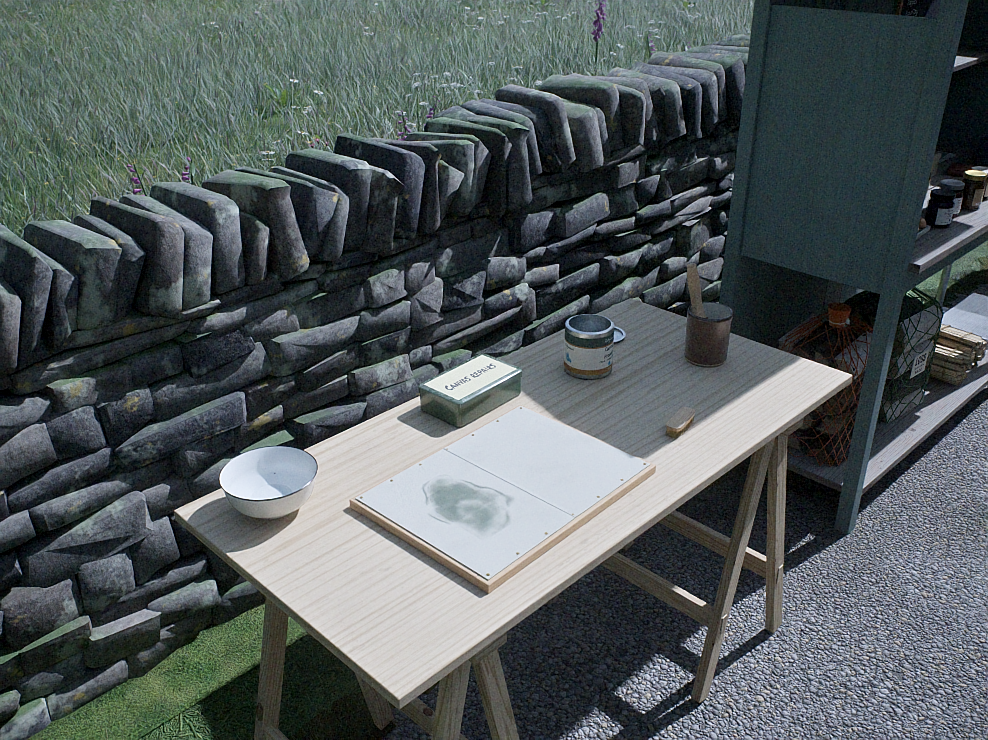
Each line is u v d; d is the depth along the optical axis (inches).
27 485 83.15
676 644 96.99
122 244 83.35
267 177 95.76
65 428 84.28
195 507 67.08
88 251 81.26
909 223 95.08
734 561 84.74
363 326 104.80
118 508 88.69
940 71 88.42
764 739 86.52
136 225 86.18
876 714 89.04
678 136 136.26
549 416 77.80
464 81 363.46
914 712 89.26
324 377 102.99
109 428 87.03
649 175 135.51
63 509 85.13
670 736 86.83
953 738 86.66
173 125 285.30
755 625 99.36
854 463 108.72
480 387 77.23
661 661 94.94
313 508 66.84
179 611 95.48
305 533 64.34
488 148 112.33
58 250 84.17
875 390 103.79
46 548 85.50
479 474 68.99
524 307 121.57
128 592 91.88
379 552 62.48
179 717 89.36
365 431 75.93
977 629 98.83
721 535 97.40
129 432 88.67
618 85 128.63
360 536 63.99
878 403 105.23
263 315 95.96
